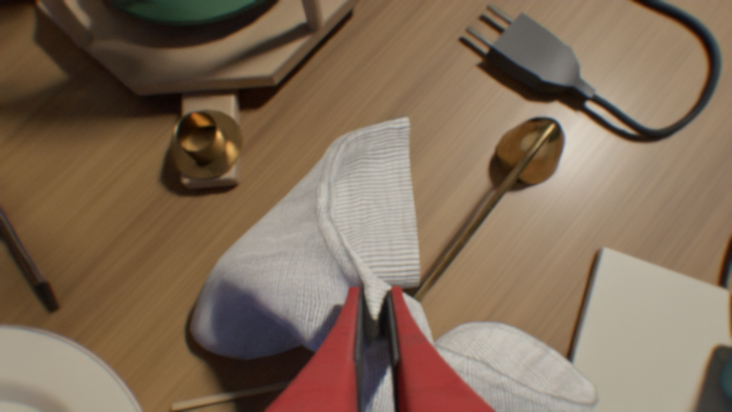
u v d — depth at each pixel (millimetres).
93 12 272
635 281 251
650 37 293
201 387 247
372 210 259
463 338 240
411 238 248
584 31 294
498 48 277
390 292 164
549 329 252
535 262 261
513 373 238
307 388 105
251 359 250
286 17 271
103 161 277
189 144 263
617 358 242
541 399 201
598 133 278
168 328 254
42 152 278
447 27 295
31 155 278
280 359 250
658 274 252
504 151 266
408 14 298
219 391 246
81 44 264
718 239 263
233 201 270
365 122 281
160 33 269
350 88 286
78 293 259
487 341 237
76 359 238
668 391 238
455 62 290
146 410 245
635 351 243
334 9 272
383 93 285
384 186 263
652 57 289
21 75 290
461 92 285
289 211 222
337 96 285
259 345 241
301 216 213
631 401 237
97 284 260
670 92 284
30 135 281
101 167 276
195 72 263
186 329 254
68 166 276
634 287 250
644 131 270
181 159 261
